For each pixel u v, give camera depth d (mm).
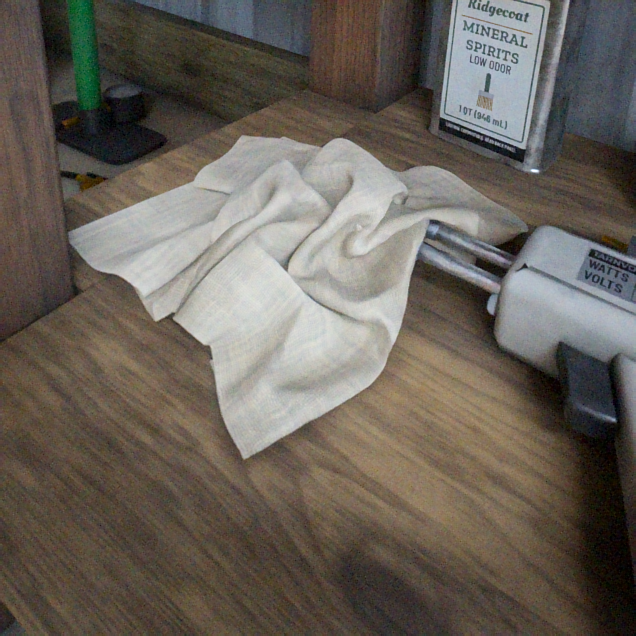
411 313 324
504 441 258
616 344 261
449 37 498
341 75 577
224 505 222
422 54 769
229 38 883
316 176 360
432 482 238
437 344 305
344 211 325
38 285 293
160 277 318
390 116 560
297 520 220
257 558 207
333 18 564
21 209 276
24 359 272
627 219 433
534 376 292
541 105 464
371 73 557
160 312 302
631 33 609
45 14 1107
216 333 287
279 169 344
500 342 297
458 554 214
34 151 275
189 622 188
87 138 820
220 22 923
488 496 235
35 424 244
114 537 208
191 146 470
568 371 257
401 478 238
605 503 237
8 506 214
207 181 413
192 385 269
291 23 848
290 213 336
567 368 258
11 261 278
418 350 300
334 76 581
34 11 260
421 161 484
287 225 324
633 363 254
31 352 276
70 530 209
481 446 255
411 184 438
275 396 255
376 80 557
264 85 850
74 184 727
